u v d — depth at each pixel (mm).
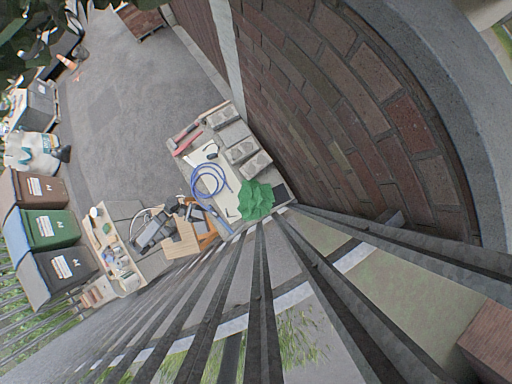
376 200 455
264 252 698
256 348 225
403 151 273
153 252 1651
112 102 2018
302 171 981
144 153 2001
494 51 2098
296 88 501
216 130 1248
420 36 116
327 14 212
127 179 1994
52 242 1395
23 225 1050
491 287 79
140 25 1758
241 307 395
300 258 449
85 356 375
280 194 1235
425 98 172
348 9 174
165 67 2027
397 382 78
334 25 221
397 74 193
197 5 940
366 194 495
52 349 615
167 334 384
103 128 2011
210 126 1249
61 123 2016
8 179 1009
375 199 457
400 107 225
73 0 1706
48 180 1668
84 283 1866
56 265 1297
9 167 1032
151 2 137
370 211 516
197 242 1254
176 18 1883
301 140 727
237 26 510
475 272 102
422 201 279
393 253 253
